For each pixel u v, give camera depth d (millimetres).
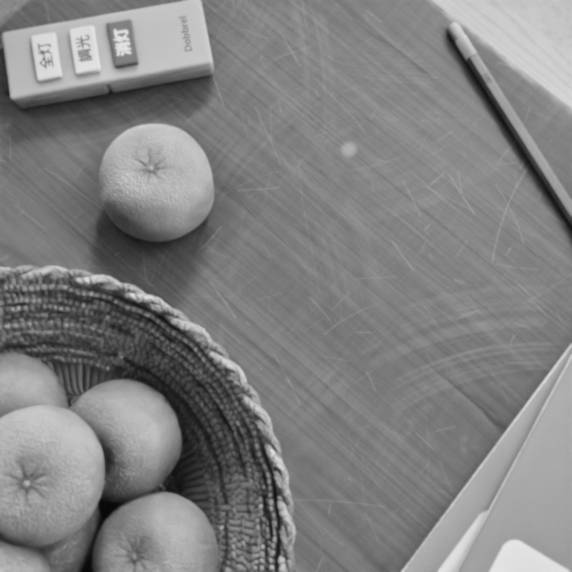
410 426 447
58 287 401
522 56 903
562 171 476
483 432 447
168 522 384
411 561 429
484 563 424
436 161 476
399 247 466
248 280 462
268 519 384
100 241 466
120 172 427
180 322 391
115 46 468
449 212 470
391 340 456
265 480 388
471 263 465
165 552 377
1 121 480
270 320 458
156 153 430
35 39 468
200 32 473
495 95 477
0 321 415
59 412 370
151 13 475
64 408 413
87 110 481
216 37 491
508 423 448
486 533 427
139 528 384
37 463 352
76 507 356
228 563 403
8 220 468
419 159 477
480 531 427
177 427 409
